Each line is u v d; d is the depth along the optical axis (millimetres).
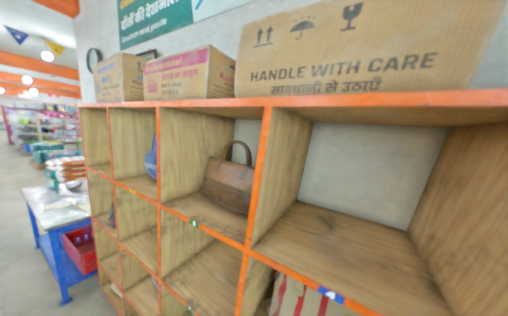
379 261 387
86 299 1140
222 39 799
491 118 273
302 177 685
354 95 243
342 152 596
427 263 382
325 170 635
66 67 4291
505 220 238
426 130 476
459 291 279
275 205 476
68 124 7397
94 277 1302
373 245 445
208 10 812
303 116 472
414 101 211
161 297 693
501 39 393
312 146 647
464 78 219
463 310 262
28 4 1925
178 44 960
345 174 601
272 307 536
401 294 307
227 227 471
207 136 690
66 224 1005
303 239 445
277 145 380
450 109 233
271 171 387
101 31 1424
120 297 1122
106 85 755
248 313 512
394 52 247
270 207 444
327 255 393
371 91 268
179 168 612
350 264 370
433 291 319
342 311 436
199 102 409
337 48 280
